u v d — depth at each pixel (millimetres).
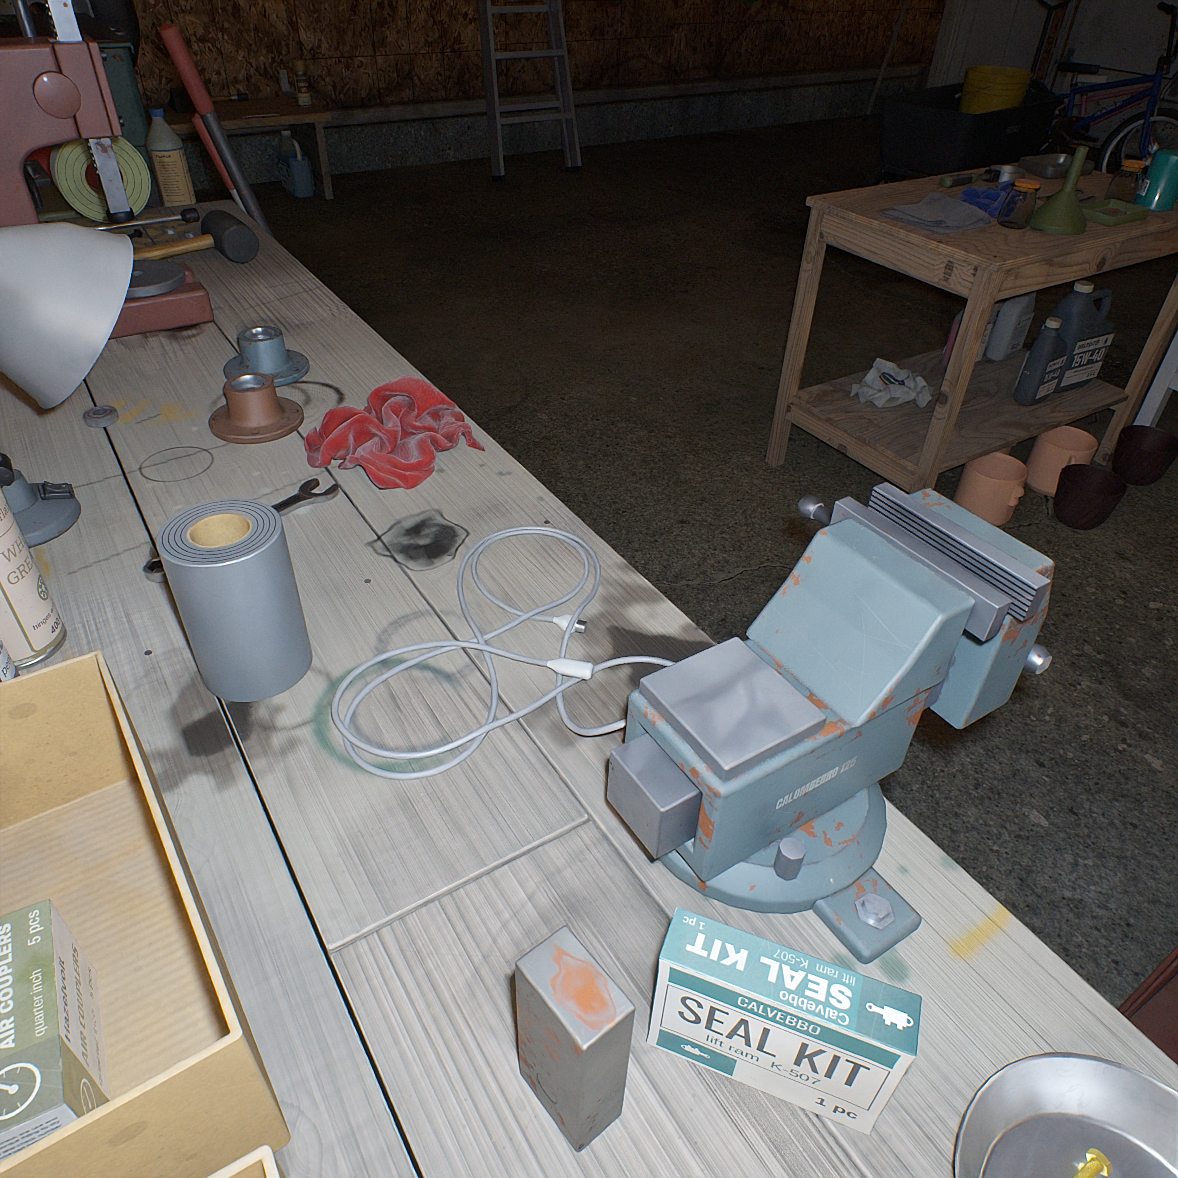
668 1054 468
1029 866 1474
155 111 2146
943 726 1721
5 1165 319
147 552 802
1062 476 2236
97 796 583
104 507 858
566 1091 400
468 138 5173
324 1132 434
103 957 496
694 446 2572
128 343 1161
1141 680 1841
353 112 4795
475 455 958
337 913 526
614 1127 439
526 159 5279
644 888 552
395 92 4930
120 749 579
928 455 2019
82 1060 412
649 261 3866
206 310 1210
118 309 712
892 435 2202
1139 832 1535
